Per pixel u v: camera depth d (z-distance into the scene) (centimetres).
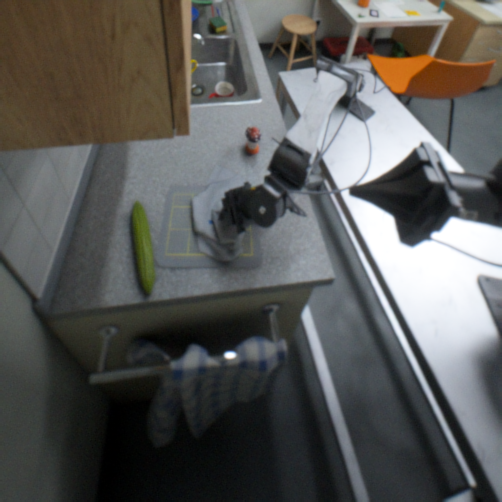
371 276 123.0
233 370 60.8
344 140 89.7
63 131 33.0
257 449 95.0
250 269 64.4
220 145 90.9
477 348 52.7
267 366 60.5
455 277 61.4
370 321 121.0
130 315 62.5
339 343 115.5
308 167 59.7
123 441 96.0
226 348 81.9
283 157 60.8
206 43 143.2
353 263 137.7
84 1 25.4
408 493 89.0
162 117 33.5
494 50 211.6
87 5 25.6
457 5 215.1
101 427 89.7
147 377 88.7
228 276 63.3
